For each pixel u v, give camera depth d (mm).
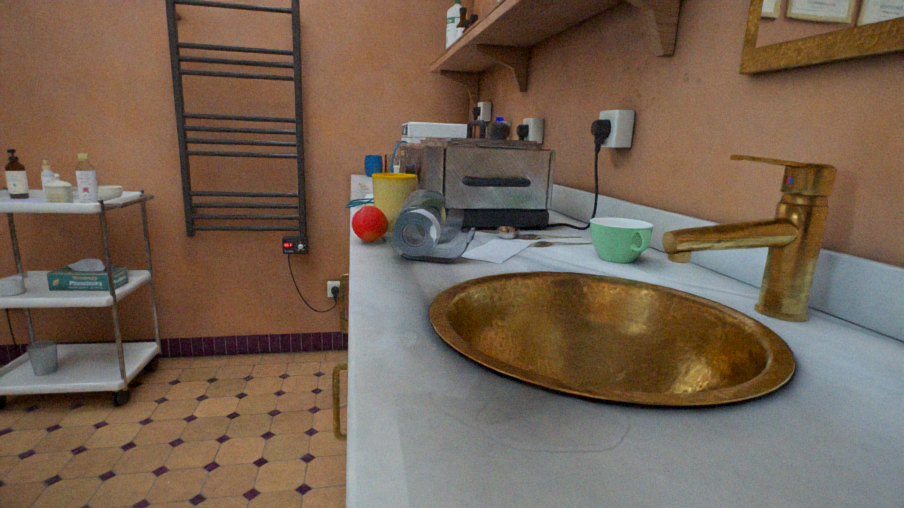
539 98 1438
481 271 677
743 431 316
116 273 1929
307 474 1552
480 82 2092
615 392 351
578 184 1195
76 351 2125
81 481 1482
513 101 1671
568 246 864
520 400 343
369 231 800
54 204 1651
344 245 2337
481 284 605
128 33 1962
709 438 307
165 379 2103
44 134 1989
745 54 661
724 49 724
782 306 527
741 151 695
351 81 2168
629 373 596
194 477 1519
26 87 1939
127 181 2089
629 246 731
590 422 320
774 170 641
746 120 685
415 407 329
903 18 471
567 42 1248
